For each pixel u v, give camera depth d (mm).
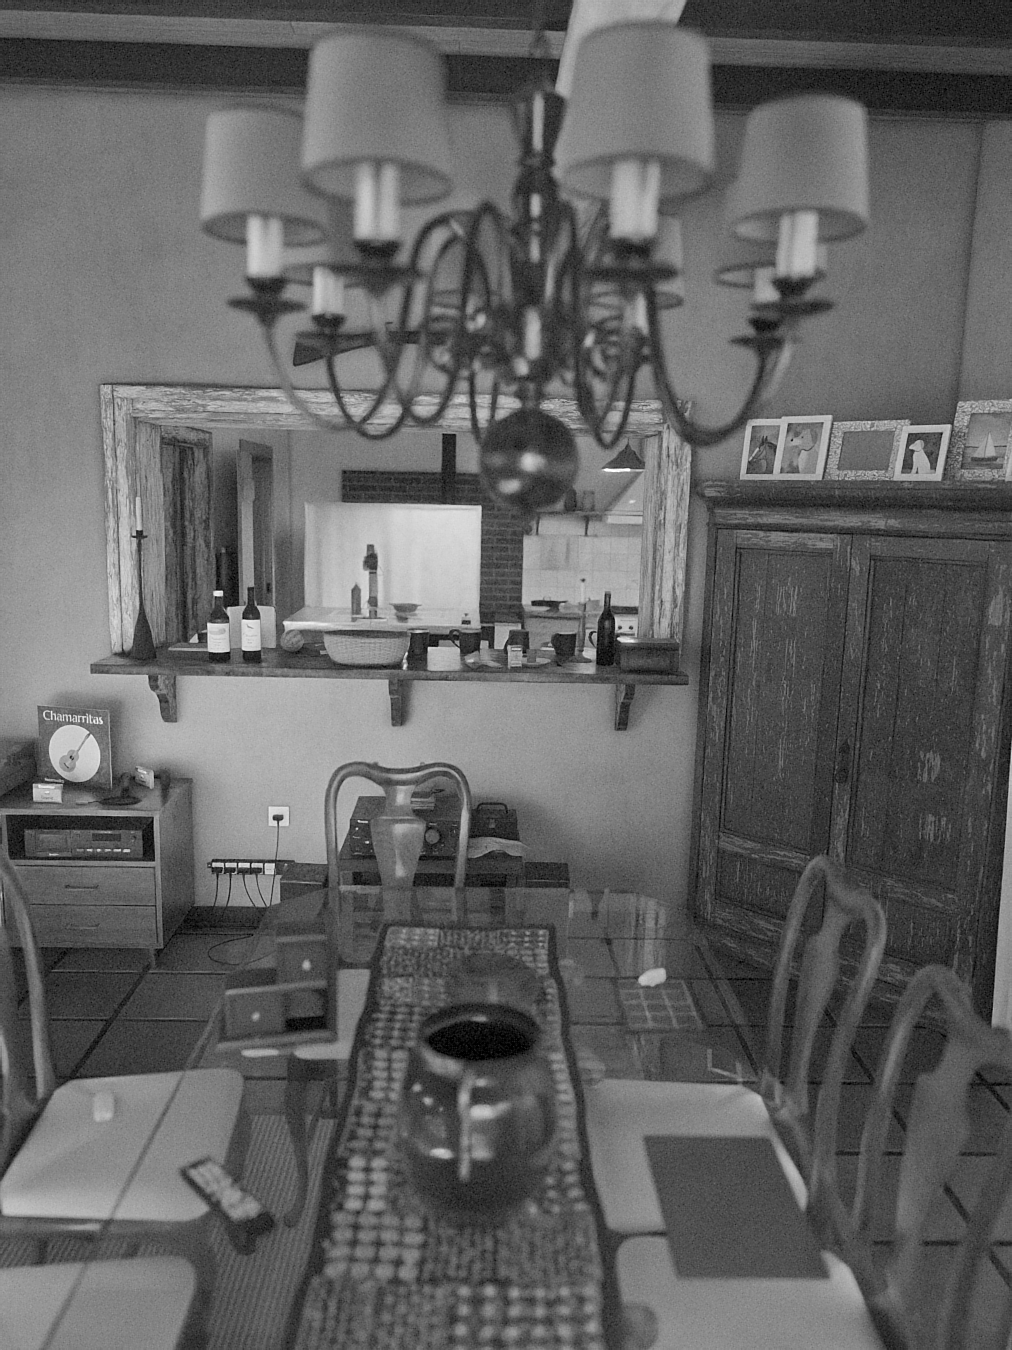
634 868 4435
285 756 4312
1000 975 3432
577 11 2109
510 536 8922
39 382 4039
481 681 3991
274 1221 1503
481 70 3476
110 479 4074
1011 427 3419
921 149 3985
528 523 1536
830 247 4036
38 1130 2127
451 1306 1373
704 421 4133
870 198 4010
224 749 4300
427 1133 1458
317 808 4353
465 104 3908
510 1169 1451
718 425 4137
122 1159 2027
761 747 4035
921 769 3611
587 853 4418
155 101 3883
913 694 3603
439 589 8299
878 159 3987
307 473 8817
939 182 4007
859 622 3695
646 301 1533
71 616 4192
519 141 1445
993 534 3347
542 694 4298
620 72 1047
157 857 3860
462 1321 1349
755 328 1585
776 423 4025
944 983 1658
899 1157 2932
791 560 3866
